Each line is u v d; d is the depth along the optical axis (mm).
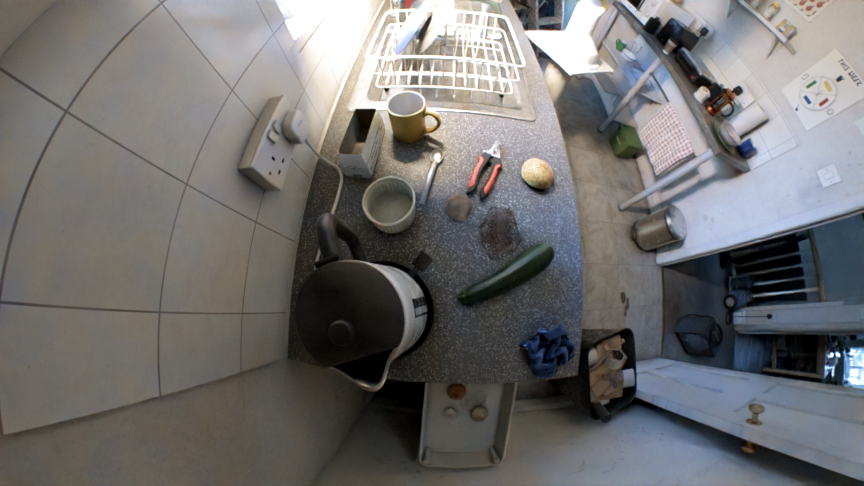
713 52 525
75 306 61
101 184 84
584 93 1711
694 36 546
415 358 408
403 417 976
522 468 544
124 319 107
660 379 759
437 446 646
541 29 2020
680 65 668
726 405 312
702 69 552
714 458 235
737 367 961
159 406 125
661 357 1122
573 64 699
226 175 251
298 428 421
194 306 203
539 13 2162
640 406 760
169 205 165
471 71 583
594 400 719
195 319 202
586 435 665
